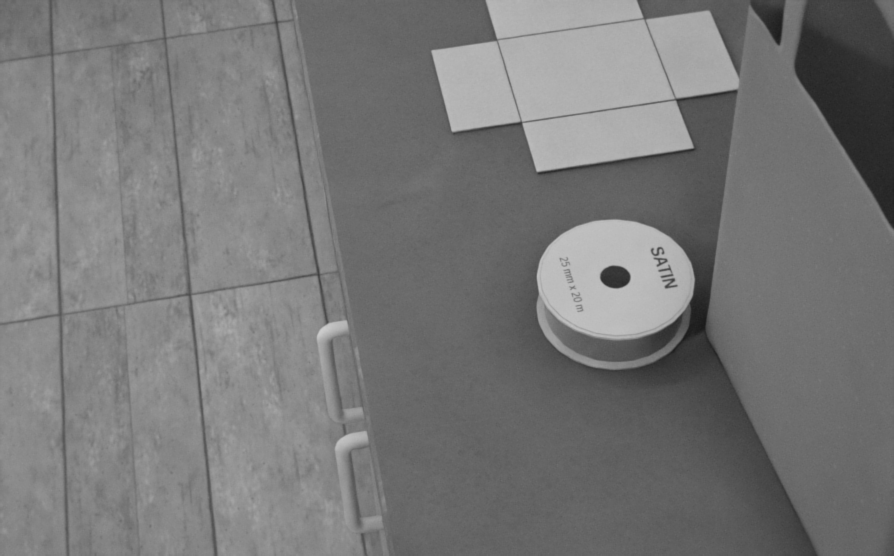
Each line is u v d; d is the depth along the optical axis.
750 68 0.778
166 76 2.439
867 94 0.836
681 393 0.916
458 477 0.886
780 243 0.795
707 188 1.016
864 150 0.868
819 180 0.730
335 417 1.152
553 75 1.084
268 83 2.420
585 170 1.030
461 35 1.116
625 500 0.872
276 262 2.193
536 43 1.105
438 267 0.983
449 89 1.079
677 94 1.068
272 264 2.191
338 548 1.905
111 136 2.361
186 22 2.516
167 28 2.509
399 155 1.045
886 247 0.678
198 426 2.025
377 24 1.127
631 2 1.129
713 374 0.924
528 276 0.975
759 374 0.869
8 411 2.051
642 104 1.064
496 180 1.027
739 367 0.899
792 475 0.855
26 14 2.542
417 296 0.969
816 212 0.742
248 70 2.440
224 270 2.188
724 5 1.126
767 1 0.771
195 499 1.956
